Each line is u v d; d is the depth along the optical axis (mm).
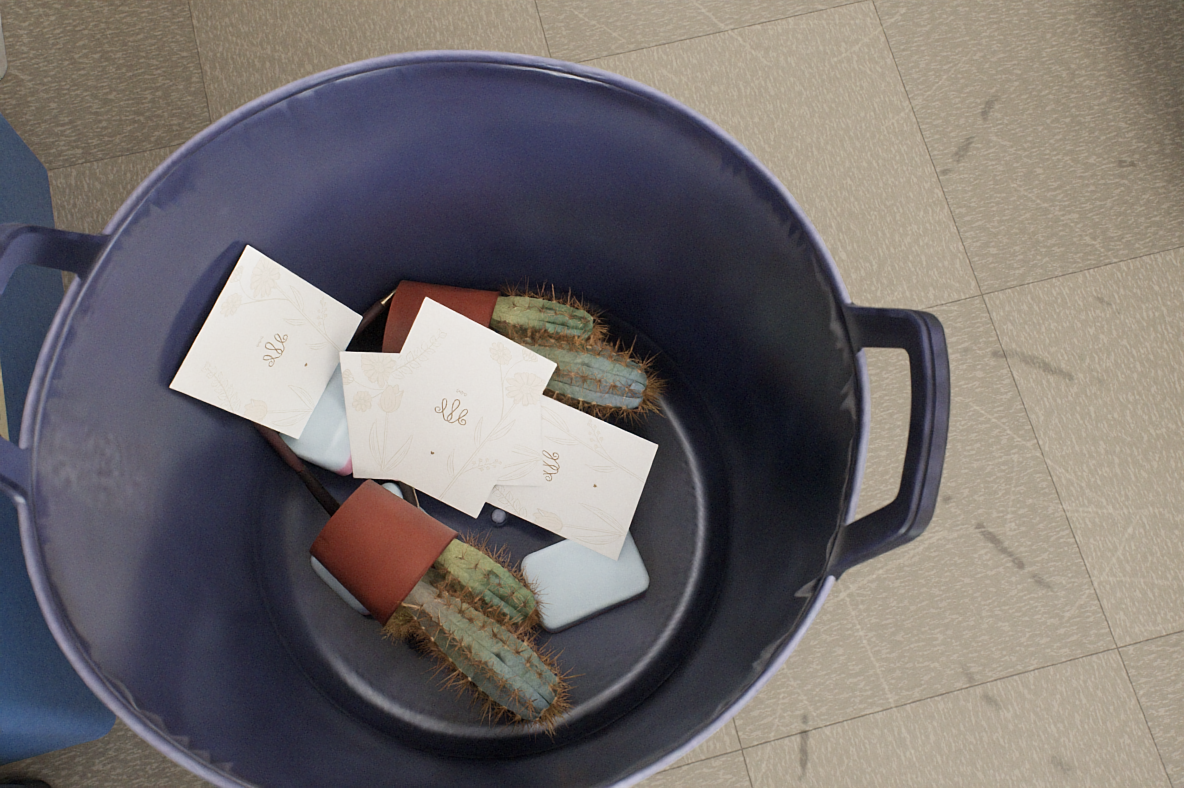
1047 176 1084
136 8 1111
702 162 766
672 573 959
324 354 920
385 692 925
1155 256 1062
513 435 904
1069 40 1128
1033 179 1082
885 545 629
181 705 678
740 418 904
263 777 644
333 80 745
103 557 710
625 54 1111
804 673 942
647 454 886
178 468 822
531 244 937
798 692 938
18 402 861
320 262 884
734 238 796
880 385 1018
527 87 771
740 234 787
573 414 893
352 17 1115
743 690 638
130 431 765
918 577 968
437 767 817
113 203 1050
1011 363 1027
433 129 810
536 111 791
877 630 954
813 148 1086
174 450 817
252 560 917
